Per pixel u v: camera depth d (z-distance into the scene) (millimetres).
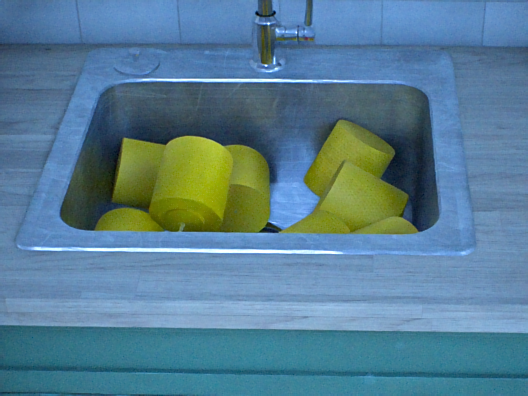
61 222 1437
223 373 1444
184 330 1401
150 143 1700
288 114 1739
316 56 1764
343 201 1596
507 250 1389
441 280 1346
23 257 1386
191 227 1588
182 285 1342
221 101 1730
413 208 1751
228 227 1687
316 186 1695
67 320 1344
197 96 1727
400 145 1757
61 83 1712
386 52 1770
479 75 1720
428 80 1704
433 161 1556
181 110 1740
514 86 1694
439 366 1434
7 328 1408
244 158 1693
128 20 1783
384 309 1319
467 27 1772
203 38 1798
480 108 1646
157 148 1690
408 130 1738
